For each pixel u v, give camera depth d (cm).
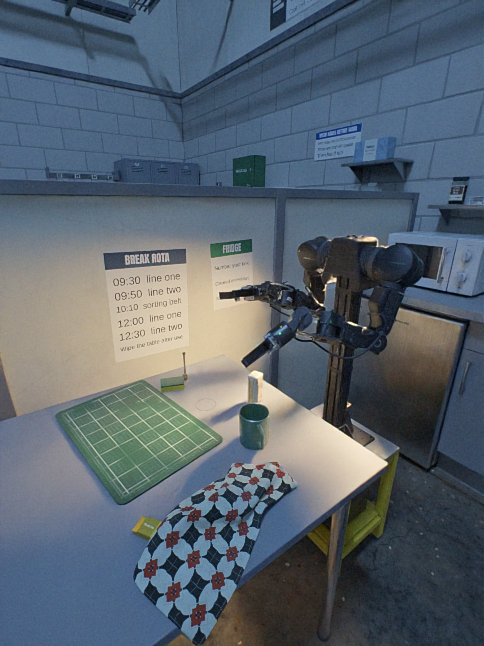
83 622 49.9
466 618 110.9
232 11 305.1
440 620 110.4
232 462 80.7
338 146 241.5
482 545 134.6
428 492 159.3
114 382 121.4
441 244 159.0
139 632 48.8
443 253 155.1
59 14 322.2
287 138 280.8
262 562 58.6
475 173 177.1
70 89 343.6
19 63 314.5
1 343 97.1
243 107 319.0
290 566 126.9
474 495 157.6
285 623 109.6
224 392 110.6
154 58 380.4
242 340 152.6
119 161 367.0
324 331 87.5
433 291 166.9
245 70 306.8
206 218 124.5
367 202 177.4
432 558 129.7
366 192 173.1
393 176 213.4
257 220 138.5
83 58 342.6
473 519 145.7
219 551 59.2
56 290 101.7
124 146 388.0
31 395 106.0
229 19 310.5
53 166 353.5
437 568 126.1
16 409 104.5
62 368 109.2
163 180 381.0
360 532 125.7
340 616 111.5
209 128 373.0
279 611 112.9
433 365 154.3
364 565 127.2
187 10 362.6
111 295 111.8
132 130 388.2
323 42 235.5
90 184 98.1
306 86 254.8
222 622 109.9
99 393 110.1
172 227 117.7
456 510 149.9
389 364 173.4
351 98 226.6
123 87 369.7
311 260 110.8
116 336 116.9
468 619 110.7
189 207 119.3
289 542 62.3
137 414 98.4
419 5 183.0
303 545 134.6
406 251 85.7
